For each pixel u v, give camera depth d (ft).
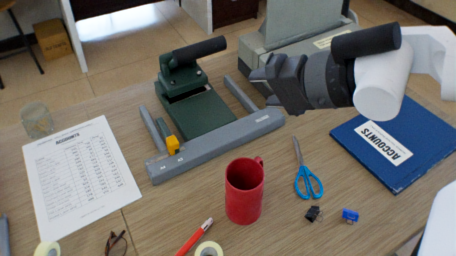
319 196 2.505
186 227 2.334
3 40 7.884
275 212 2.426
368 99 1.601
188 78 3.148
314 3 3.330
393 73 1.556
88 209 2.411
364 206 2.471
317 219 2.391
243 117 2.972
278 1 3.078
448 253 0.274
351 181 2.628
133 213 2.405
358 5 10.803
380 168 2.679
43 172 2.636
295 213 2.422
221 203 2.473
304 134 2.980
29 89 7.598
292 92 2.031
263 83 3.240
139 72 8.107
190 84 3.116
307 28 3.456
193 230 2.319
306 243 2.263
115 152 2.790
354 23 3.616
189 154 2.661
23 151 2.785
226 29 9.613
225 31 9.533
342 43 1.675
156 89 3.247
